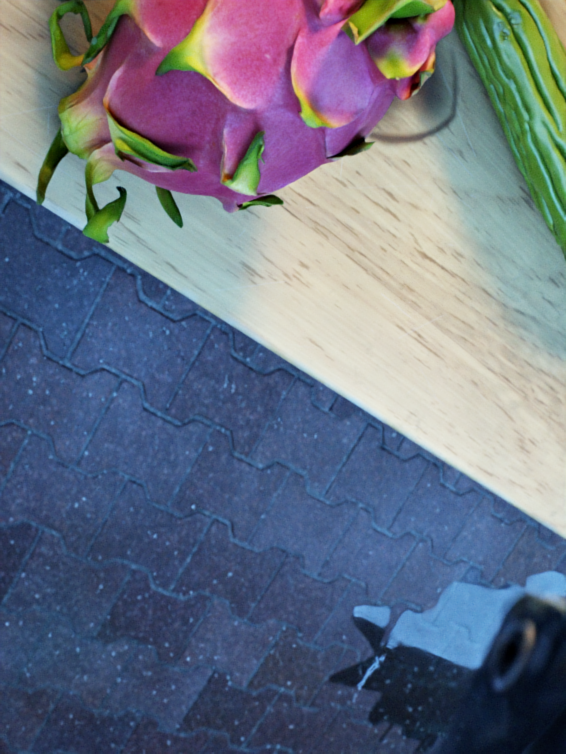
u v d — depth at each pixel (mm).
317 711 2006
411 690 2125
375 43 207
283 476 1659
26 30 259
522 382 415
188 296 324
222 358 1493
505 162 357
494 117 345
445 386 395
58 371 1374
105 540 1549
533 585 2156
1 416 1364
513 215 370
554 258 391
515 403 419
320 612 1861
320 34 208
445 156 343
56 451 1432
